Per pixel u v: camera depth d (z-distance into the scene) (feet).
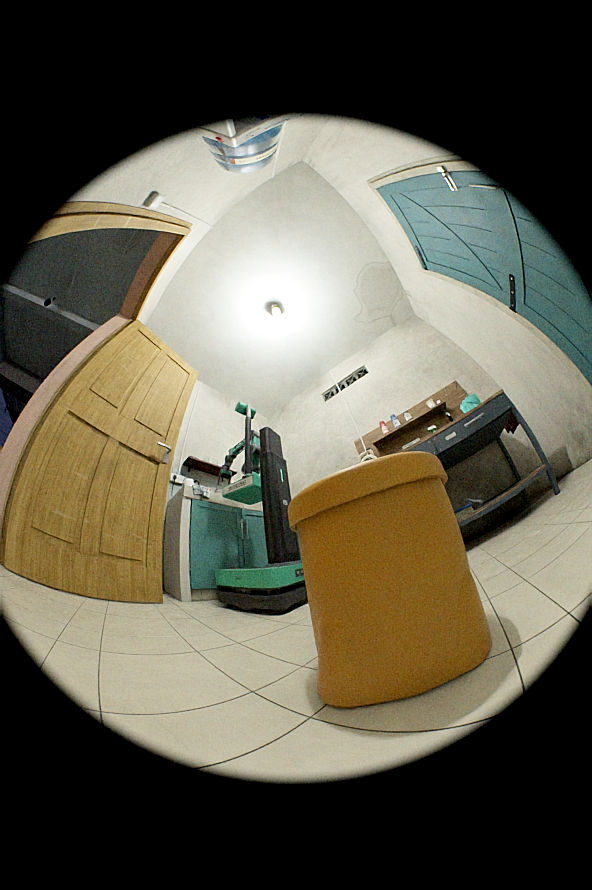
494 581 0.817
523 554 0.787
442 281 3.184
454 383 5.004
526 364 1.944
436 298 4.241
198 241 3.495
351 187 1.721
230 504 5.152
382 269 5.169
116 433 2.888
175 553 3.597
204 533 4.118
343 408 8.393
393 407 6.661
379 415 7.001
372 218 2.848
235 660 0.845
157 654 0.640
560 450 1.422
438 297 4.079
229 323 6.883
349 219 3.335
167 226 1.379
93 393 2.470
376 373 7.693
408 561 0.601
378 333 8.038
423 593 0.506
